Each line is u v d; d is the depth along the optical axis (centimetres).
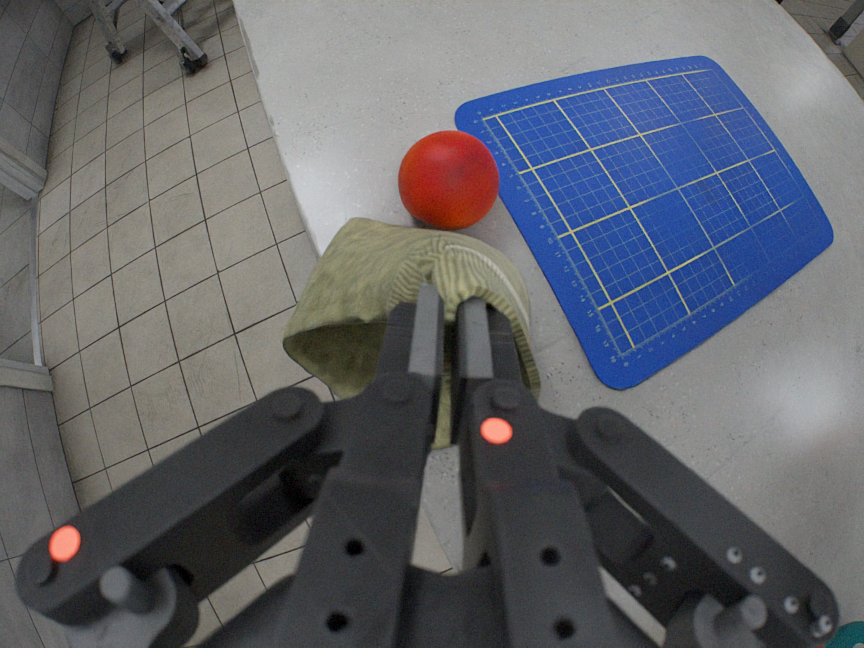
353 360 20.6
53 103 125.7
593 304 21.8
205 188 113.0
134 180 114.3
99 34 139.9
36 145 111.7
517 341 10.8
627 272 22.3
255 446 5.5
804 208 24.2
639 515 5.3
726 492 19.4
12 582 50.6
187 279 105.7
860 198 25.4
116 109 123.6
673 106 25.9
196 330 102.1
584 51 27.3
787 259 23.0
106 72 130.4
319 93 25.6
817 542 18.2
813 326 22.1
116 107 123.9
